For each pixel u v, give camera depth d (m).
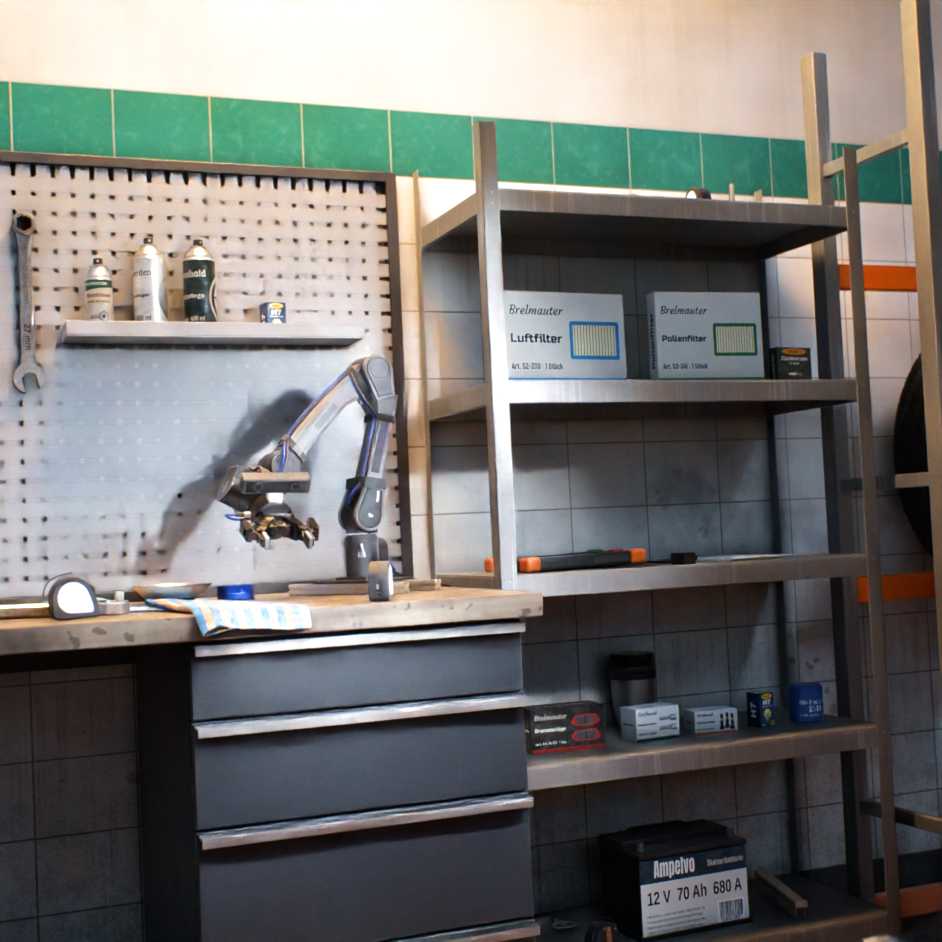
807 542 3.363
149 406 2.766
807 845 3.314
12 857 2.645
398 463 2.950
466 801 2.313
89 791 2.705
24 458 2.671
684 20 3.324
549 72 3.180
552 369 2.842
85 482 2.712
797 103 3.434
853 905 2.997
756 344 3.032
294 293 2.892
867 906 2.984
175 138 2.840
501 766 2.340
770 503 3.329
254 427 2.844
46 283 2.705
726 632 3.263
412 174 3.031
